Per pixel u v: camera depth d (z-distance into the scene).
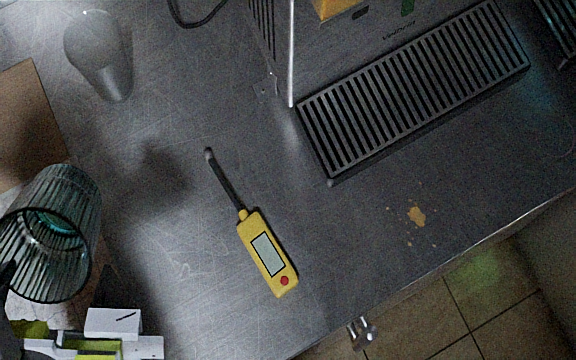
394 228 0.852
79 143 0.886
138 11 0.933
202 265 0.843
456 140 0.881
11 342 0.395
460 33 0.912
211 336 0.821
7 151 0.878
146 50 0.918
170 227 0.856
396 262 0.841
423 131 0.856
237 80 0.906
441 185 0.865
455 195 0.862
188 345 0.819
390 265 0.840
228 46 0.918
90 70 0.912
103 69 0.912
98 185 0.871
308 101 0.857
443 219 0.854
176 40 0.921
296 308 0.828
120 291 0.500
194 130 0.888
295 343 0.818
